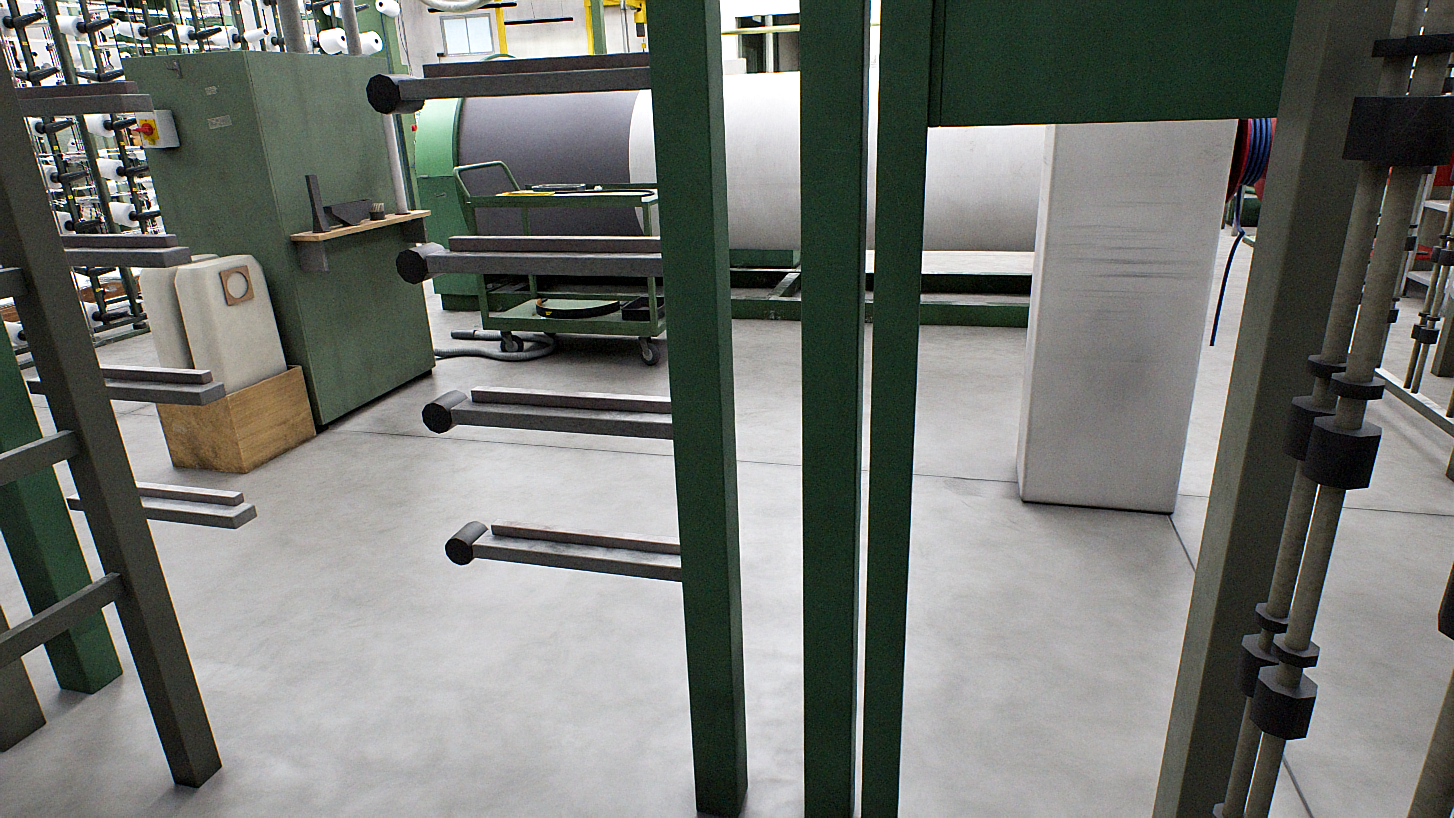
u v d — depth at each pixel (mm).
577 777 1605
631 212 4863
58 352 1314
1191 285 2263
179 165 3127
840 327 1139
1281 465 873
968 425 3219
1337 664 1831
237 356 3015
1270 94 921
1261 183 2303
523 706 1801
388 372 3747
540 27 16941
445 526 2595
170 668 1538
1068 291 2352
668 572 1451
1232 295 5009
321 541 2534
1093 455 2490
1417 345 2916
